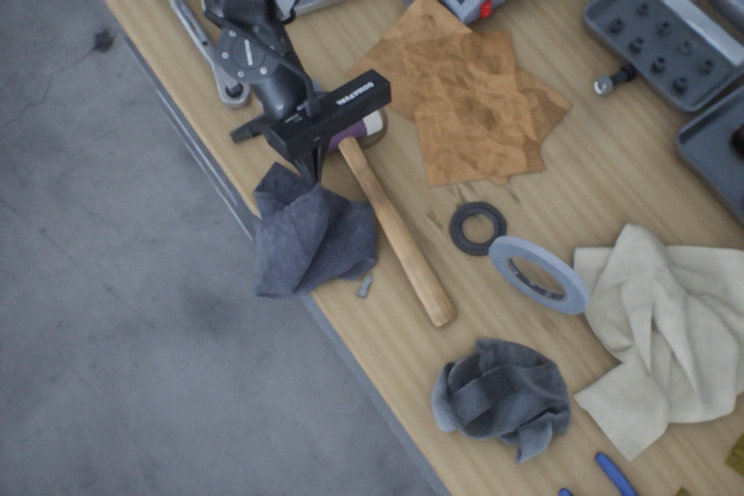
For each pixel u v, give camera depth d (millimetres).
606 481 847
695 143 993
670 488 844
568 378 887
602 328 906
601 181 975
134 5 1072
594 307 915
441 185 973
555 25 1059
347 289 925
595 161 985
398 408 875
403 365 892
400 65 1034
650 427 861
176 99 1022
